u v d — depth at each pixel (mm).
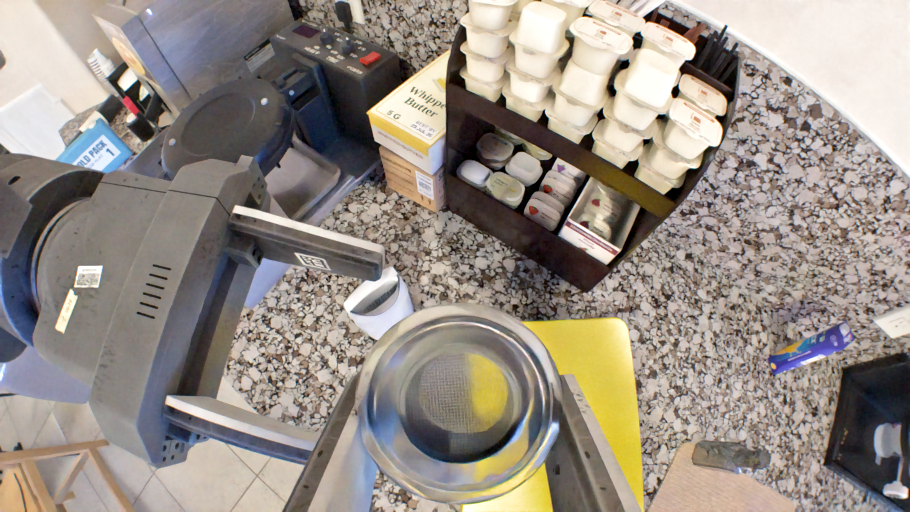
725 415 452
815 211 342
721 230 487
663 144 281
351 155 626
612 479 57
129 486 1074
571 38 303
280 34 529
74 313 87
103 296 91
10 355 105
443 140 468
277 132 433
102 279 93
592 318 483
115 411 78
